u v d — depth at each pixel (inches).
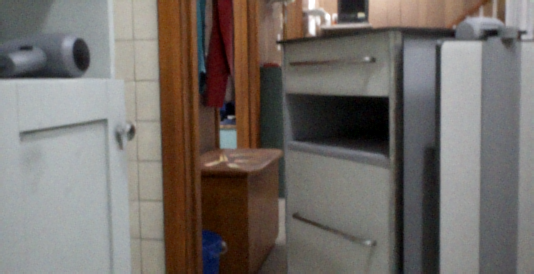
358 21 252.62
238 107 137.69
